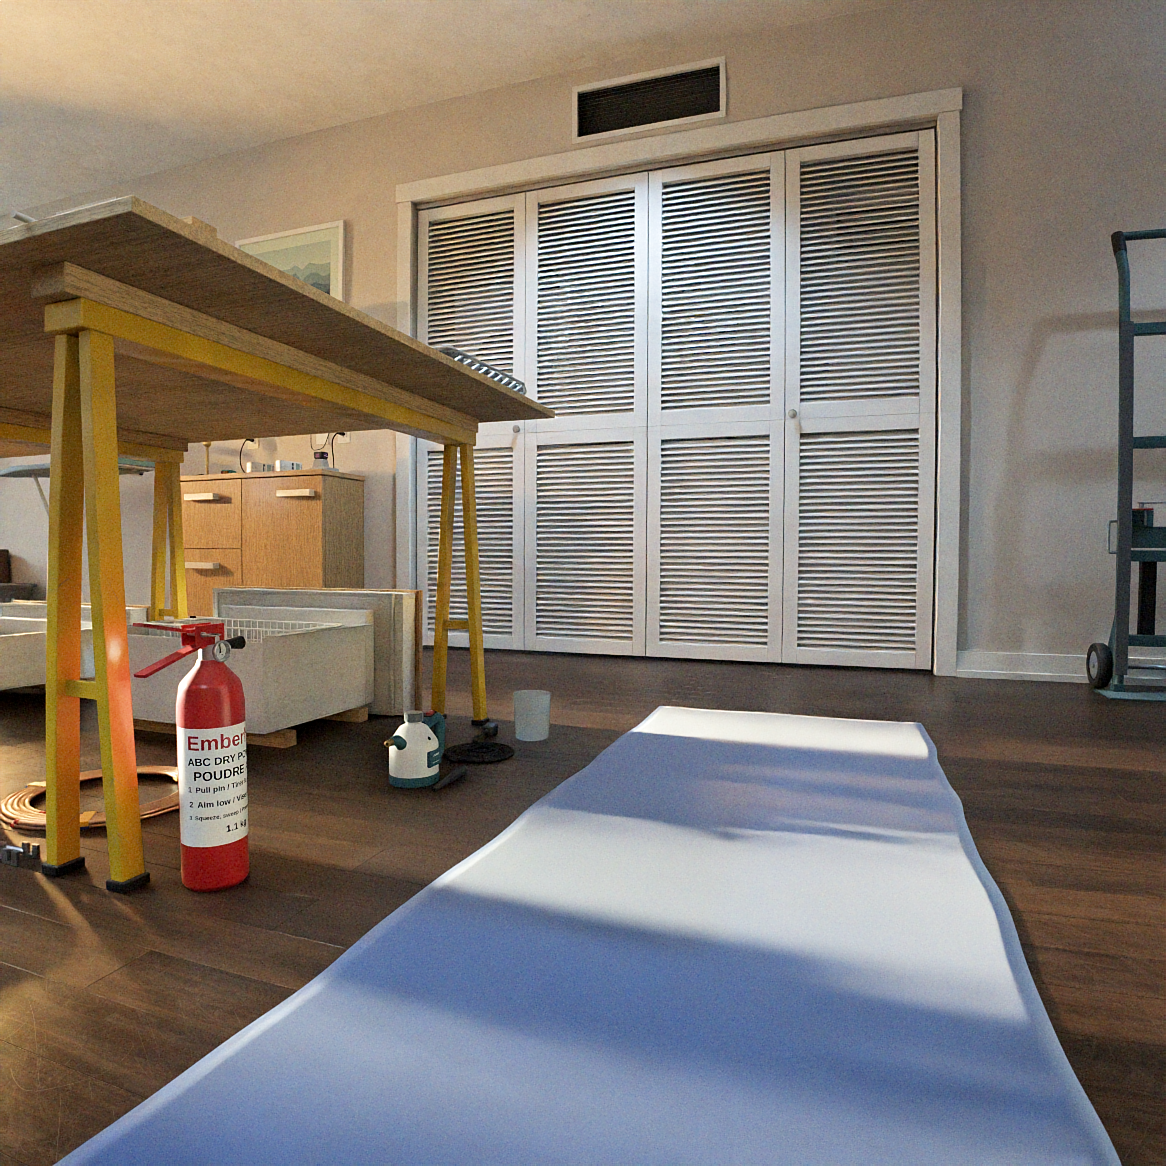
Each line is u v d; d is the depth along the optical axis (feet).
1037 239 8.181
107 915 2.739
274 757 5.007
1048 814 3.901
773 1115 1.765
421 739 4.422
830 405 9.091
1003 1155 1.615
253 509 10.705
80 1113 1.726
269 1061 1.945
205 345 3.448
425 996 2.268
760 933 2.670
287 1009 2.182
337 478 10.605
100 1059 1.928
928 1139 1.673
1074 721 6.158
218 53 9.477
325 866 3.246
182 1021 2.114
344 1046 2.018
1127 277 7.286
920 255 8.688
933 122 8.568
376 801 4.133
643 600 9.959
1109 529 7.447
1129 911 2.785
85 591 13.366
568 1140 1.689
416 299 11.002
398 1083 1.874
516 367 10.468
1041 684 8.009
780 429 9.300
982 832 3.658
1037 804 4.066
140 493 12.822
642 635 9.979
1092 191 7.975
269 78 10.044
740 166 9.351
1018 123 8.194
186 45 9.293
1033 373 8.249
